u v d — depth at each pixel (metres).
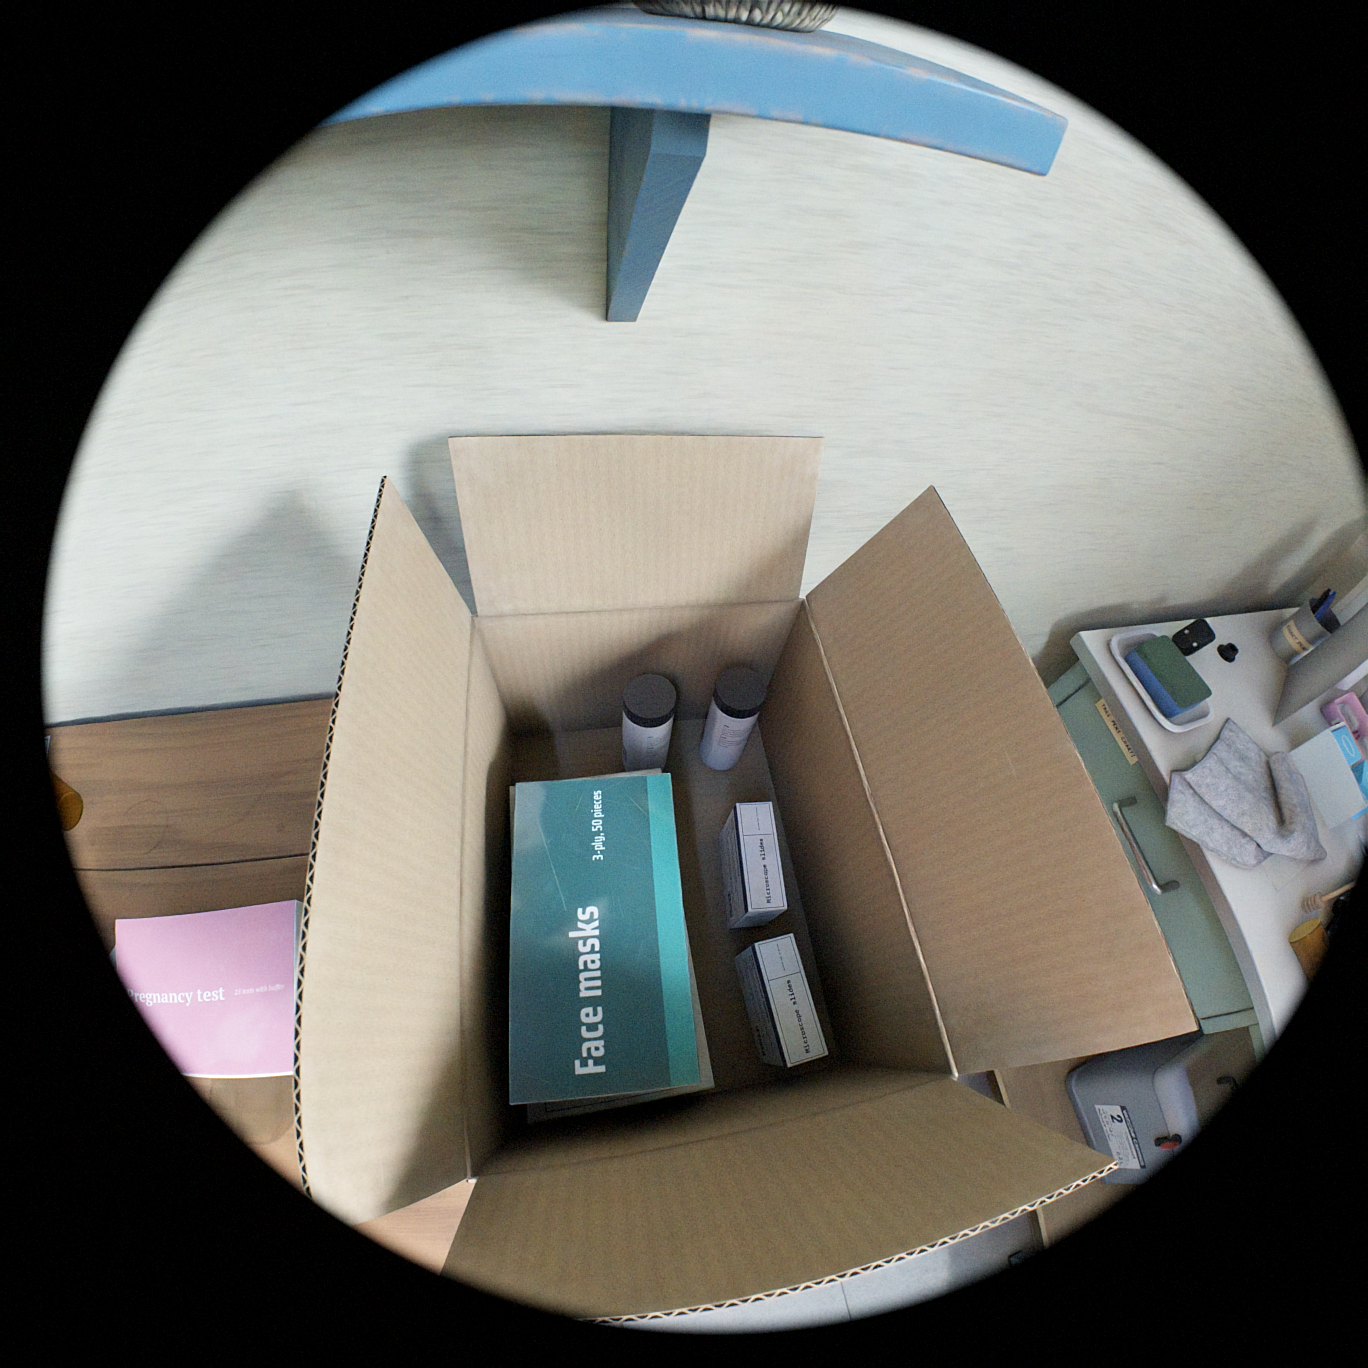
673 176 0.177
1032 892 0.272
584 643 0.450
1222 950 0.563
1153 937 0.226
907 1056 0.331
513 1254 0.169
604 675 0.493
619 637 0.451
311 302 0.277
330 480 0.372
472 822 0.343
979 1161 0.196
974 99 0.126
